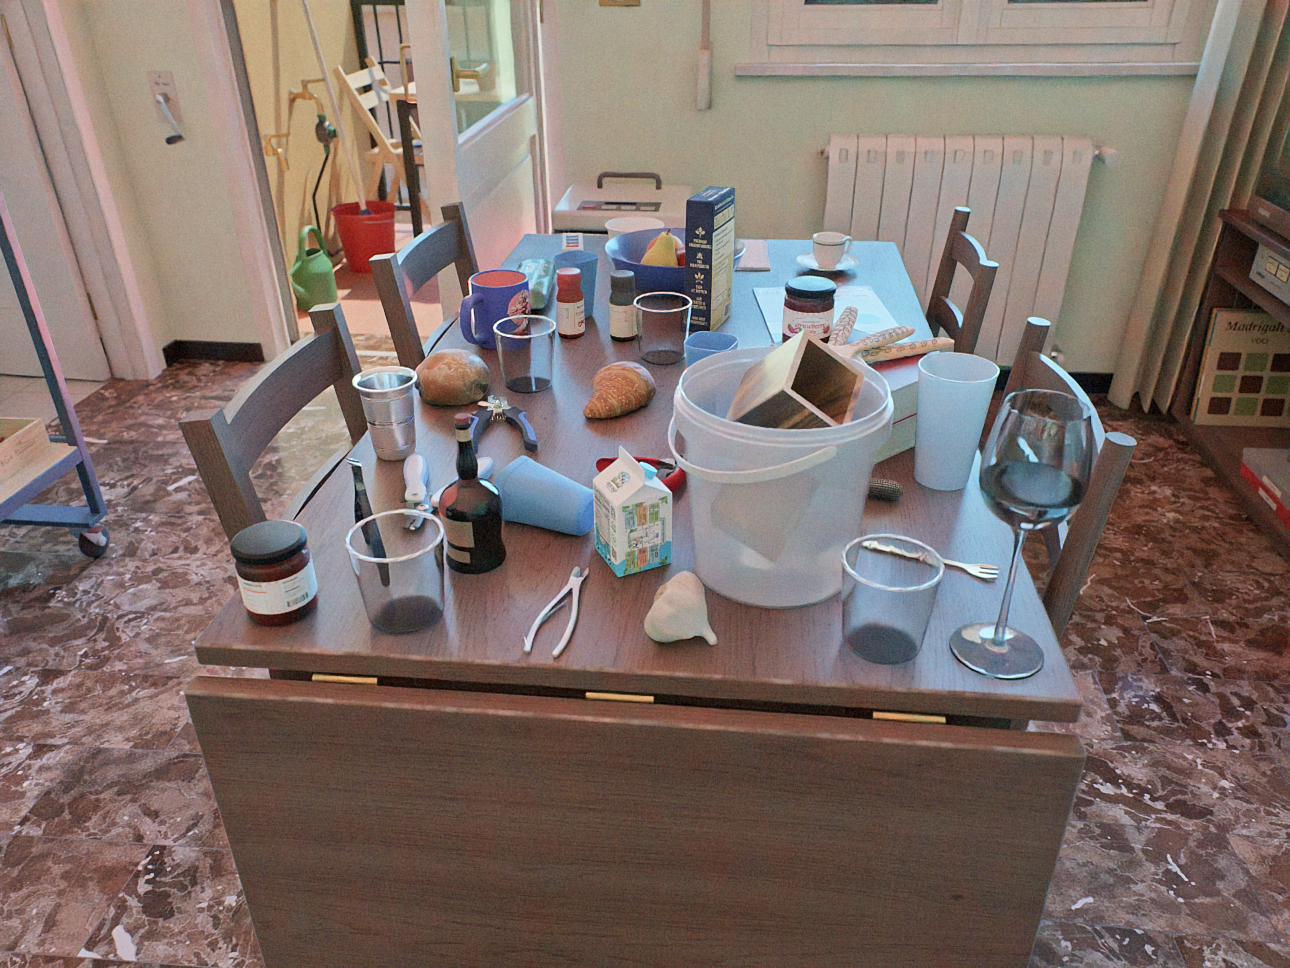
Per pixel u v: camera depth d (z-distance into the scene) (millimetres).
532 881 954
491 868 951
